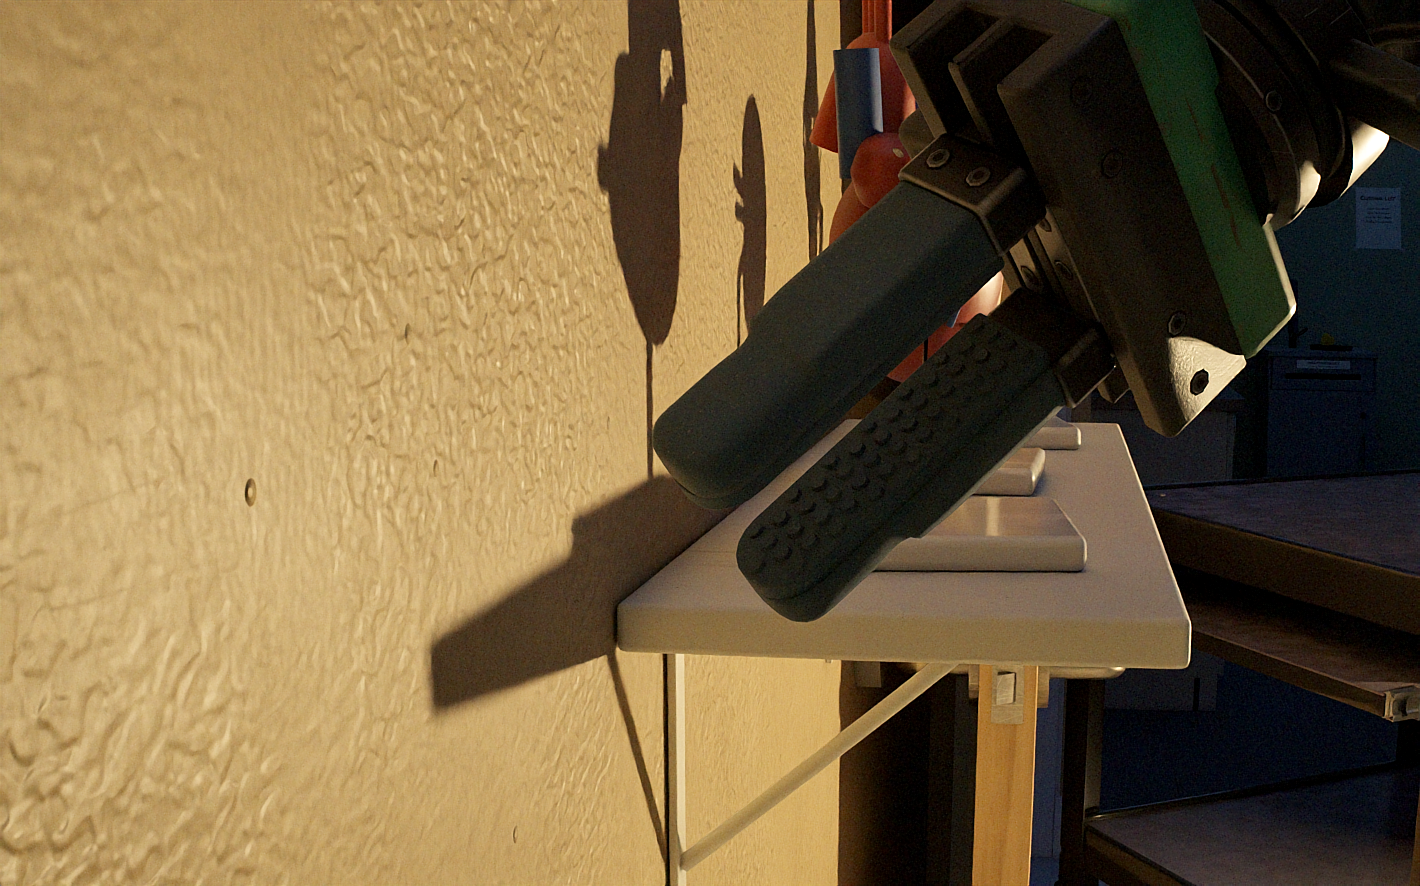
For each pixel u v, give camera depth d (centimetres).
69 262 26.6
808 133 108.2
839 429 120.1
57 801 26.3
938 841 233.4
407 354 41.6
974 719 229.3
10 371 25.0
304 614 36.0
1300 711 491.6
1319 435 727.1
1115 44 24.9
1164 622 57.8
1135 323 27.5
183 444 30.6
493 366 48.1
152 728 29.5
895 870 183.8
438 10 42.9
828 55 117.5
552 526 54.1
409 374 41.8
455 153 44.6
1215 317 28.5
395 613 41.1
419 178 42.1
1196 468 489.2
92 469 27.5
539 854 53.1
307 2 35.2
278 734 34.7
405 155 41.1
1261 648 155.0
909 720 195.9
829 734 123.6
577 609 57.1
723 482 25.6
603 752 60.7
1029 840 129.8
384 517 40.4
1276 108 26.2
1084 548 66.1
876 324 25.7
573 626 56.7
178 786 30.4
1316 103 26.6
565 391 55.3
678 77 70.8
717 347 79.9
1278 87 26.2
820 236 114.2
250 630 33.4
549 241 53.2
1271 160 26.8
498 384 48.6
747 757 89.9
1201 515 176.0
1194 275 27.8
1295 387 727.0
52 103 25.8
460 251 45.2
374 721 39.8
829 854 125.6
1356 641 156.3
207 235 31.3
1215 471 488.2
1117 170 25.9
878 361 26.0
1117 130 25.6
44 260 25.8
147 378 29.2
